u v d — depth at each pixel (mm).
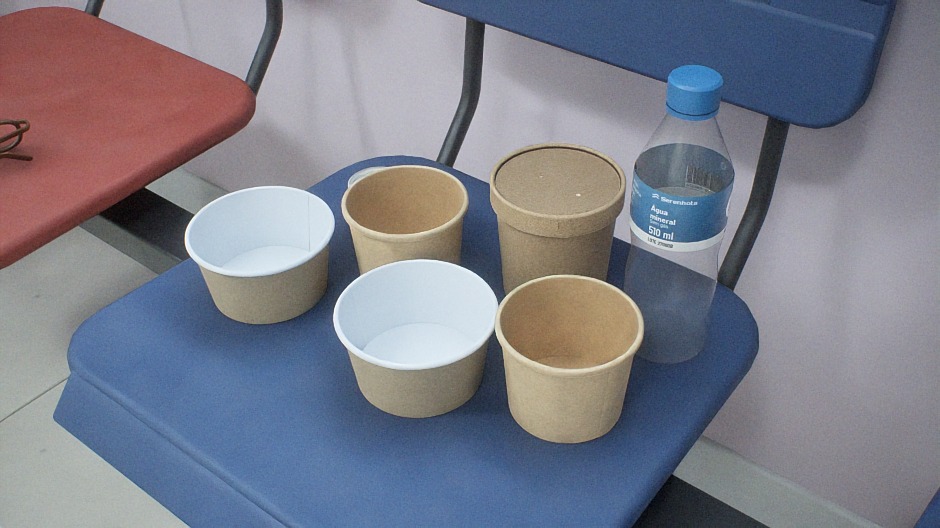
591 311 727
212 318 806
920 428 955
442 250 785
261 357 770
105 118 1055
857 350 956
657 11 797
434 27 1099
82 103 1081
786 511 1113
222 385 747
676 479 748
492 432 705
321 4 1199
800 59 740
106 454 740
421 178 836
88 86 1110
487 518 649
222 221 836
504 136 1114
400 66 1165
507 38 1040
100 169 980
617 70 972
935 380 918
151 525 1184
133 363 768
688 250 685
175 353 775
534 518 648
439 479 674
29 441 1290
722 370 747
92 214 950
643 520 720
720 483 1159
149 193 1057
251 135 1435
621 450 690
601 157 789
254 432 711
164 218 1021
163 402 735
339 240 882
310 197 831
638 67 828
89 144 1016
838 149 865
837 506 1068
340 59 1227
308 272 783
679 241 681
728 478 1146
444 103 1149
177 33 1425
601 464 681
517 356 655
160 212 1029
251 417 722
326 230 823
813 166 889
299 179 1413
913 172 832
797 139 885
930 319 890
